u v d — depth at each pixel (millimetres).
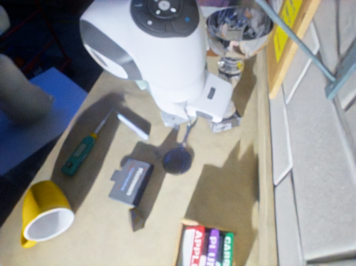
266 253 393
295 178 364
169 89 284
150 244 462
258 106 662
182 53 221
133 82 780
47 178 569
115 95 744
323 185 277
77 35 2744
